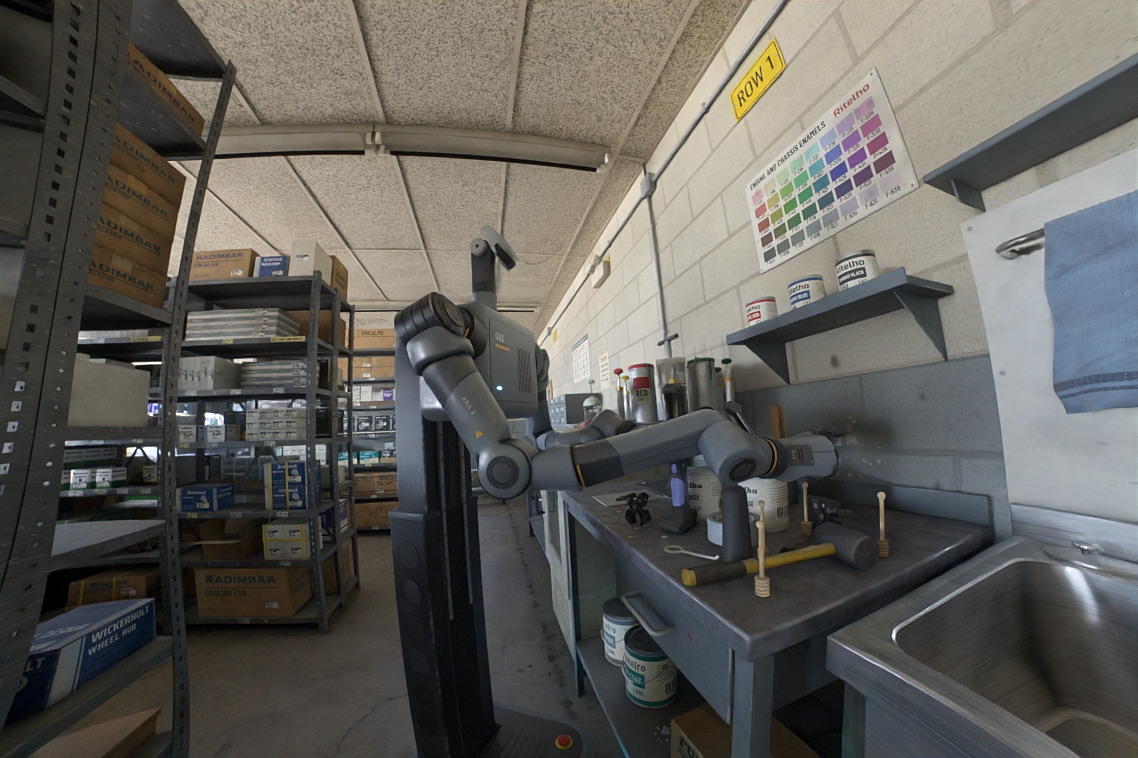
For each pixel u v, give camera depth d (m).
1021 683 0.352
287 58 1.031
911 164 0.604
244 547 1.605
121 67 0.589
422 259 2.819
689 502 0.821
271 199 1.803
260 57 1.005
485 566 2.603
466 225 2.379
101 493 1.404
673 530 0.723
